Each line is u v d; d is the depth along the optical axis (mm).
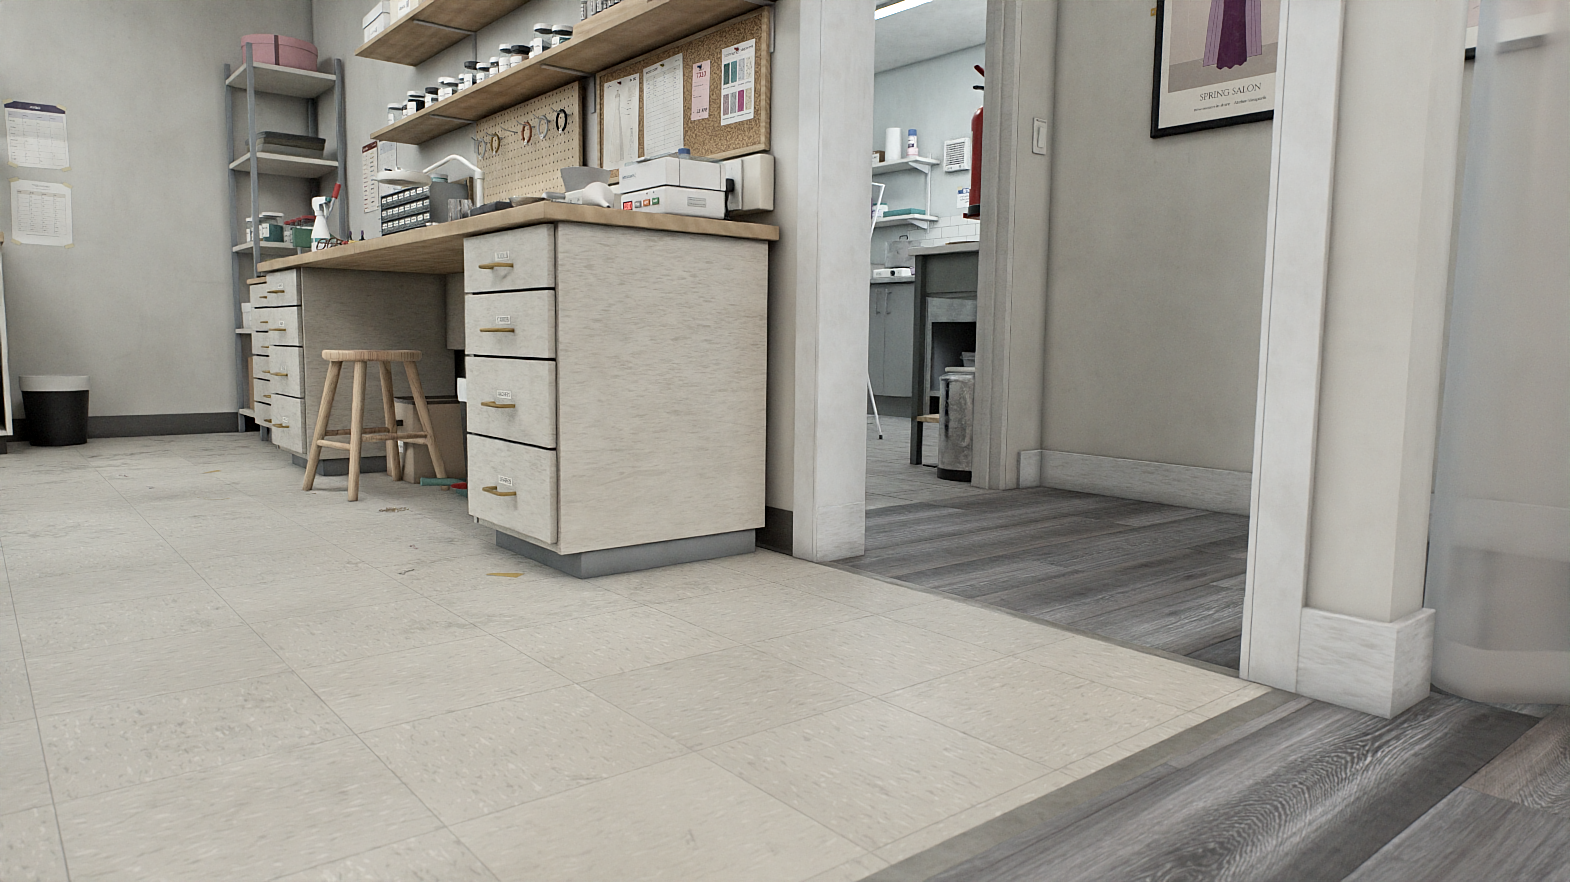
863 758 1199
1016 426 3437
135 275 4713
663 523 2174
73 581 1992
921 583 2074
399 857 957
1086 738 1270
